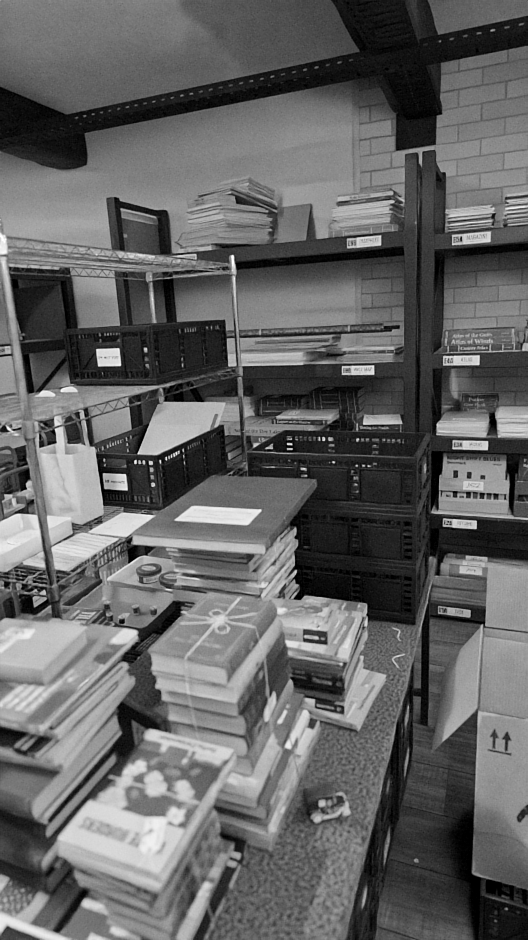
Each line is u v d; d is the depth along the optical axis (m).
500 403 3.523
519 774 1.514
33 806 0.950
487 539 3.751
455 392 3.600
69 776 1.027
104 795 0.963
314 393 3.652
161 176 3.936
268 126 3.610
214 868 1.050
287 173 3.638
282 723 1.264
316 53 3.167
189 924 0.957
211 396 3.994
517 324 3.385
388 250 3.468
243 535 1.395
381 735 1.402
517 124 3.147
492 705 1.491
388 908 1.762
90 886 0.907
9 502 3.439
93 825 0.907
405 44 2.384
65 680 1.043
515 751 1.502
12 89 3.420
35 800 0.953
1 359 4.817
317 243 3.065
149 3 2.568
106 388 2.114
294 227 3.599
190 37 2.904
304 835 1.148
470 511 3.184
